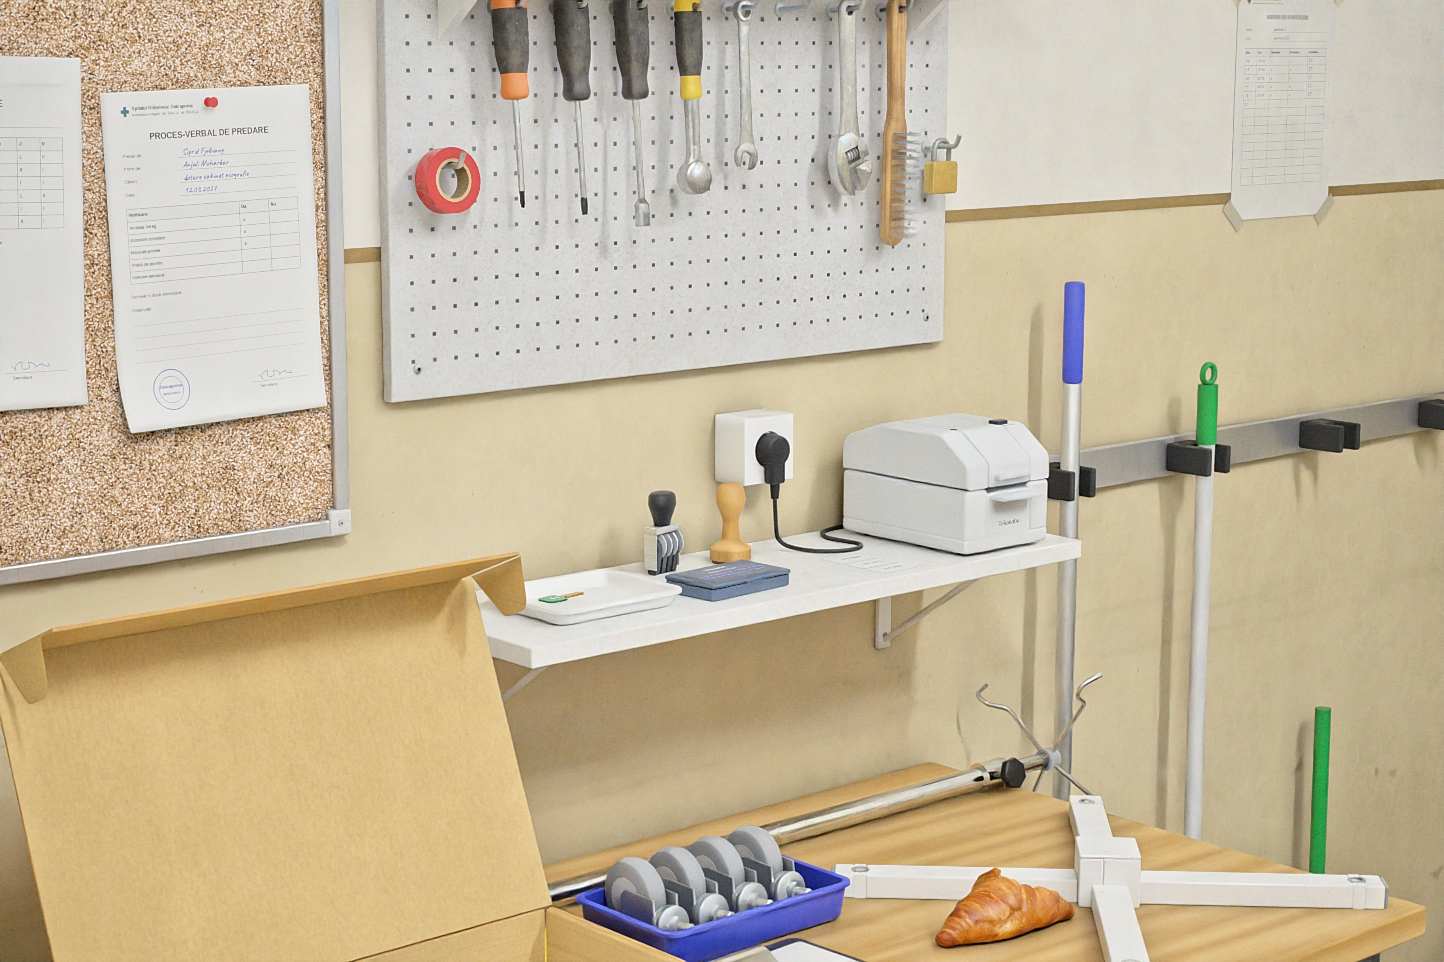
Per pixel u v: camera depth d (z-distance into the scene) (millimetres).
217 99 2257
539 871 2233
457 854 2186
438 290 2449
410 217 2417
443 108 2426
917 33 2821
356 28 2368
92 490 2236
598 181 2562
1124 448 3177
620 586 2534
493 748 2236
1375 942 2468
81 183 2190
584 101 2537
